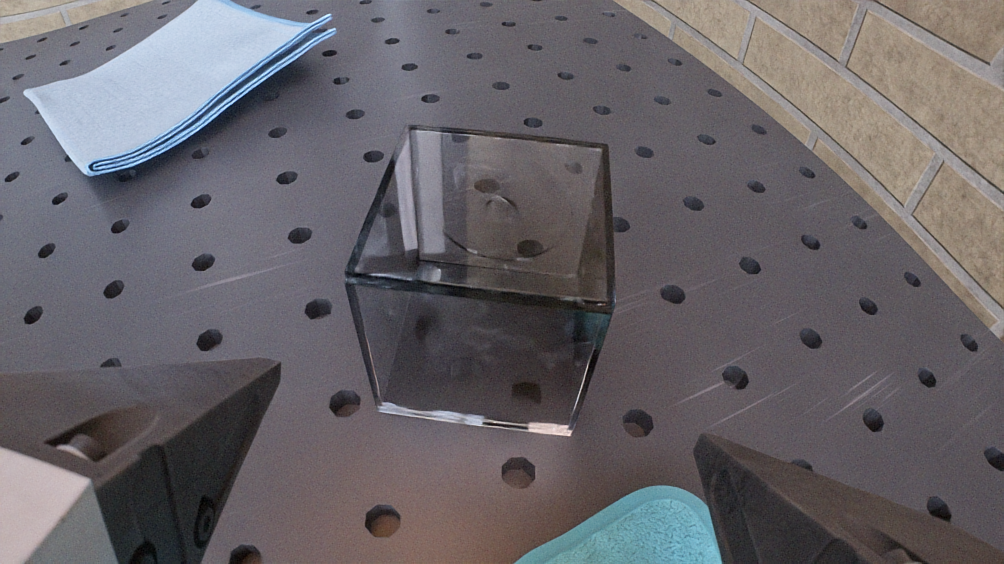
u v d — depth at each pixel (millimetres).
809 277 266
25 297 238
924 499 182
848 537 63
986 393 216
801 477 90
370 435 204
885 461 195
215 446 76
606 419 212
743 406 216
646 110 366
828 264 273
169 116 334
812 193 315
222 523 175
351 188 299
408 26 447
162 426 62
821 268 271
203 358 222
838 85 415
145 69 392
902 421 208
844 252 281
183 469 65
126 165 287
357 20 456
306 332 234
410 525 181
